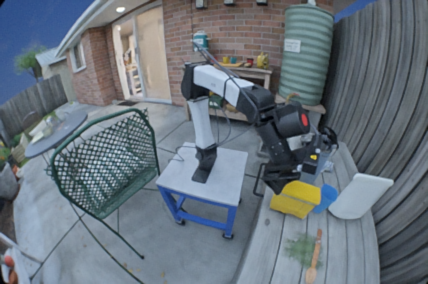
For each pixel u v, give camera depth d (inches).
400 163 11.10
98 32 83.97
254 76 56.73
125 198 23.42
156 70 99.43
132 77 133.72
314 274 9.14
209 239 32.22
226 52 71.64
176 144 66.36
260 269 11.05
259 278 10.21
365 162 22.10
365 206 11.59
